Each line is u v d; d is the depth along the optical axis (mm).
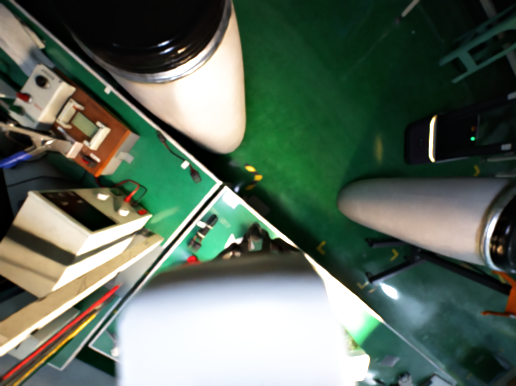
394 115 1254
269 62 1101
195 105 406
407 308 1720
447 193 571
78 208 292
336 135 1249
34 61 342
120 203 396
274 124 1193
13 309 405
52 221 261
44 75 306
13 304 412
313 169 1290
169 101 371
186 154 446
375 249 1505
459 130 1066
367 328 650
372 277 1442
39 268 276
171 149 440
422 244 677
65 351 550
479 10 1133
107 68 287
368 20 1092
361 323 640
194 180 451
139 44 260
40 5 906
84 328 535
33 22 347
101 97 396
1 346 146
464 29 1155
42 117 324
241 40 1057
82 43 249
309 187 1318
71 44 969
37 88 309
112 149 375
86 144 353
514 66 1106
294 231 1388
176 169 452
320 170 1296
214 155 1203
